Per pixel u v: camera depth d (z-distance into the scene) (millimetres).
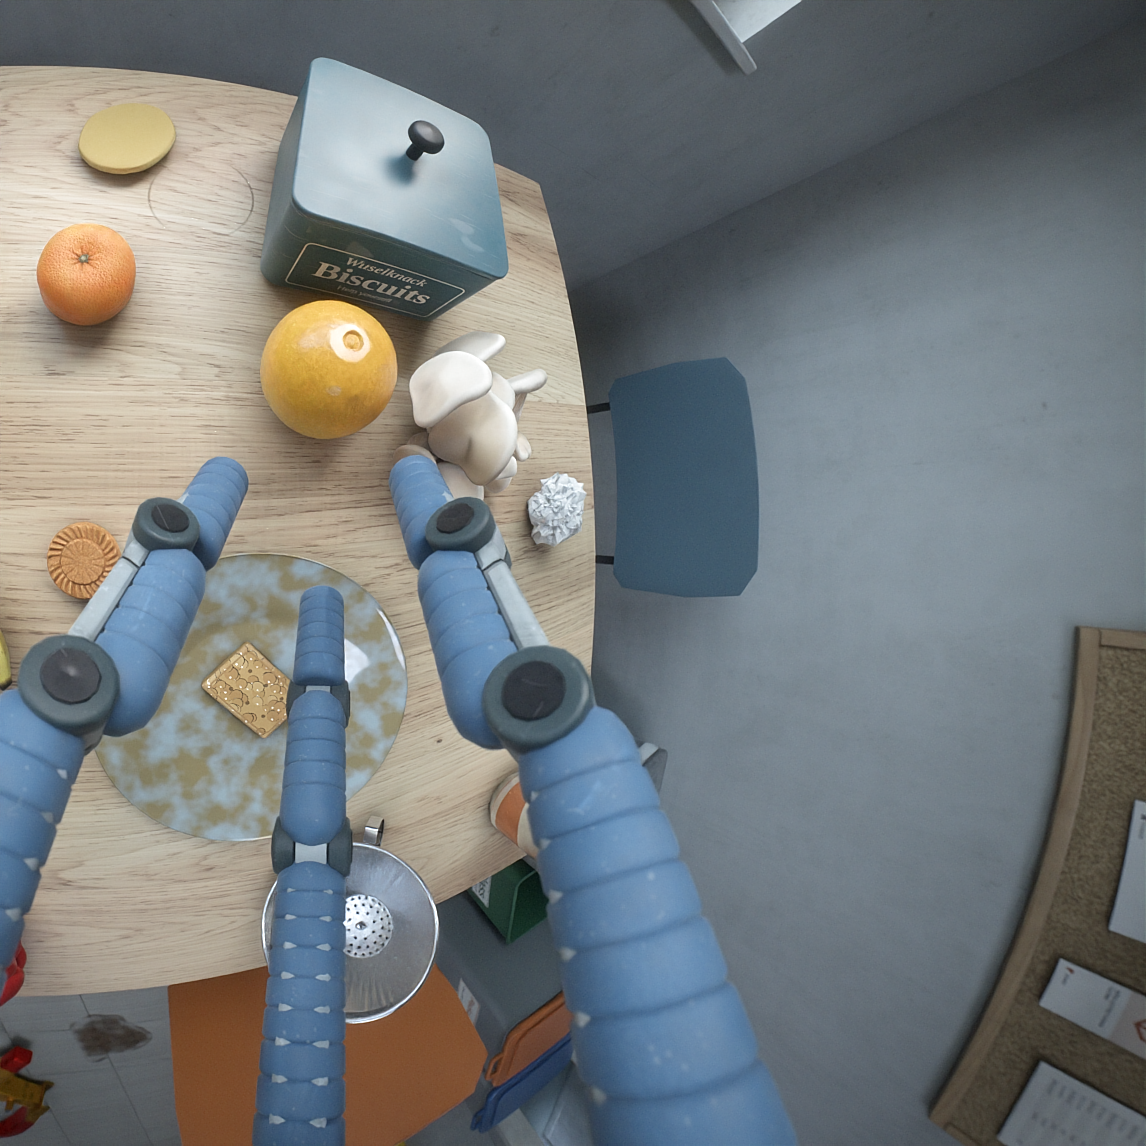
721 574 461
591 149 542
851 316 408
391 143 230
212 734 221
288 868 63
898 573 316
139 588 68
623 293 922
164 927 179
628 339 918
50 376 225
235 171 288
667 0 259
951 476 252
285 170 240
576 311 1079
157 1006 584
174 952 174
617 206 681
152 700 54
